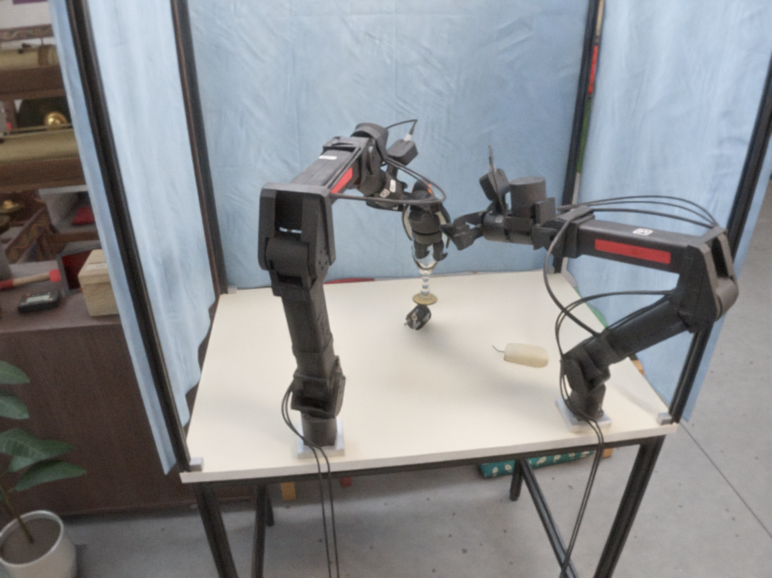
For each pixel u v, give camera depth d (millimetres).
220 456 970
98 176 695
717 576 1674
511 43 1249
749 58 786
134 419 1673
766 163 784
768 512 1874
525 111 1336
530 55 1271
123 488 1808
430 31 1216
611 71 1217
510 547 1807
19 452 1351
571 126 1362
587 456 2121
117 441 1706
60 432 1656
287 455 973
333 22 1184
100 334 1513
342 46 1213
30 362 1521
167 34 1085
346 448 988
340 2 1166
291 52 1212
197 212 1289
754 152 764
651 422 1031
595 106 1309
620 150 1192
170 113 1068
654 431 1026
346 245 1465
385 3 1185
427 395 1108
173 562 1755
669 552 1763
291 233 772
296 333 856
